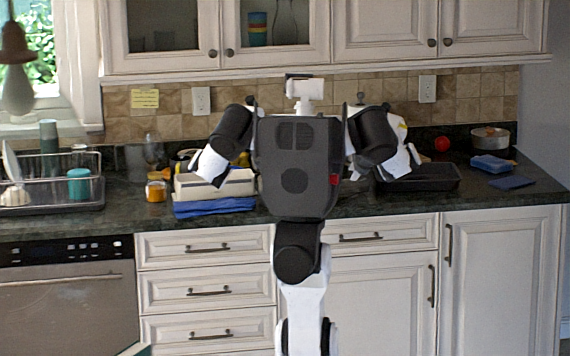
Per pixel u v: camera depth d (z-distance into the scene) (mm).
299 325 3588
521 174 4302
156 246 3960
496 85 4608
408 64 4163
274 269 3273
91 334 4020
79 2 4272
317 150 3245
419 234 4087
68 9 4354
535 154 4733
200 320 4062
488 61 4208
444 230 4093
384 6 4102
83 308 3986
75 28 4379
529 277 4194
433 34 4161
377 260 4092
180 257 3983
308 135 3543
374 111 3380
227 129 3401
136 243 3940
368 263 4090
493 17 4171
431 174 4314
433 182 4125
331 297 4107
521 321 4244
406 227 4072
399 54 4166
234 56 4081
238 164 4491
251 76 4099
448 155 4563
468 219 4090
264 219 3949
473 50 4201
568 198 4086
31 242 3887
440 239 4096
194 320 4058
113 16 3982
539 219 4132
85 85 4368
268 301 4080
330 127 3291
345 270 4081
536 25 4206
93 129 4397
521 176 4248
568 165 4769
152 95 4423
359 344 4179
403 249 4091
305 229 3341
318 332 3585
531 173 4311
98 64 4353
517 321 4242
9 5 1659
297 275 3263
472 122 4641
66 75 4440
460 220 4087
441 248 4107
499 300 4205
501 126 4652
